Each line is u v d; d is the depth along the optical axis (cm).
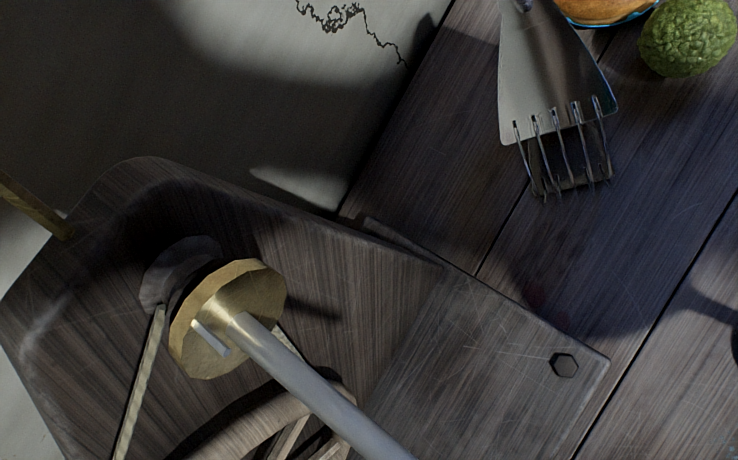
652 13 36.2
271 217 20.2
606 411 36.3
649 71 39.0
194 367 14.4
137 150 30.0
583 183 39.4
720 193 35.5
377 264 30.4
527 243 40.8
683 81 37.8
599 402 36.6
